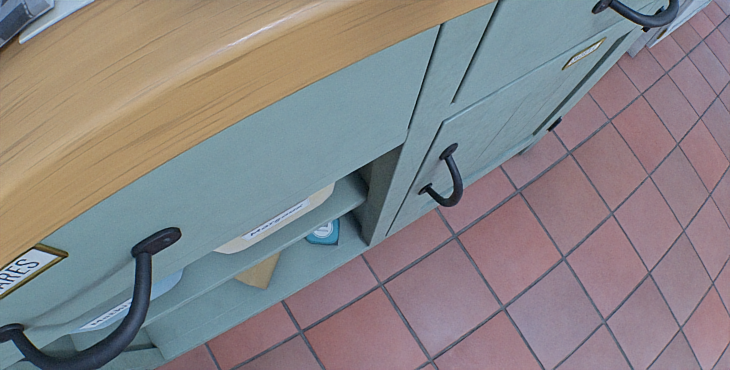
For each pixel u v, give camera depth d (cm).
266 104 9.7
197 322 65.5
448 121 30.1
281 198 23.5
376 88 18.2
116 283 19.5
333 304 80.3
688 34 120.3
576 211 90.8
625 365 76.6
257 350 75.6
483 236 87.5
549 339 79.1
